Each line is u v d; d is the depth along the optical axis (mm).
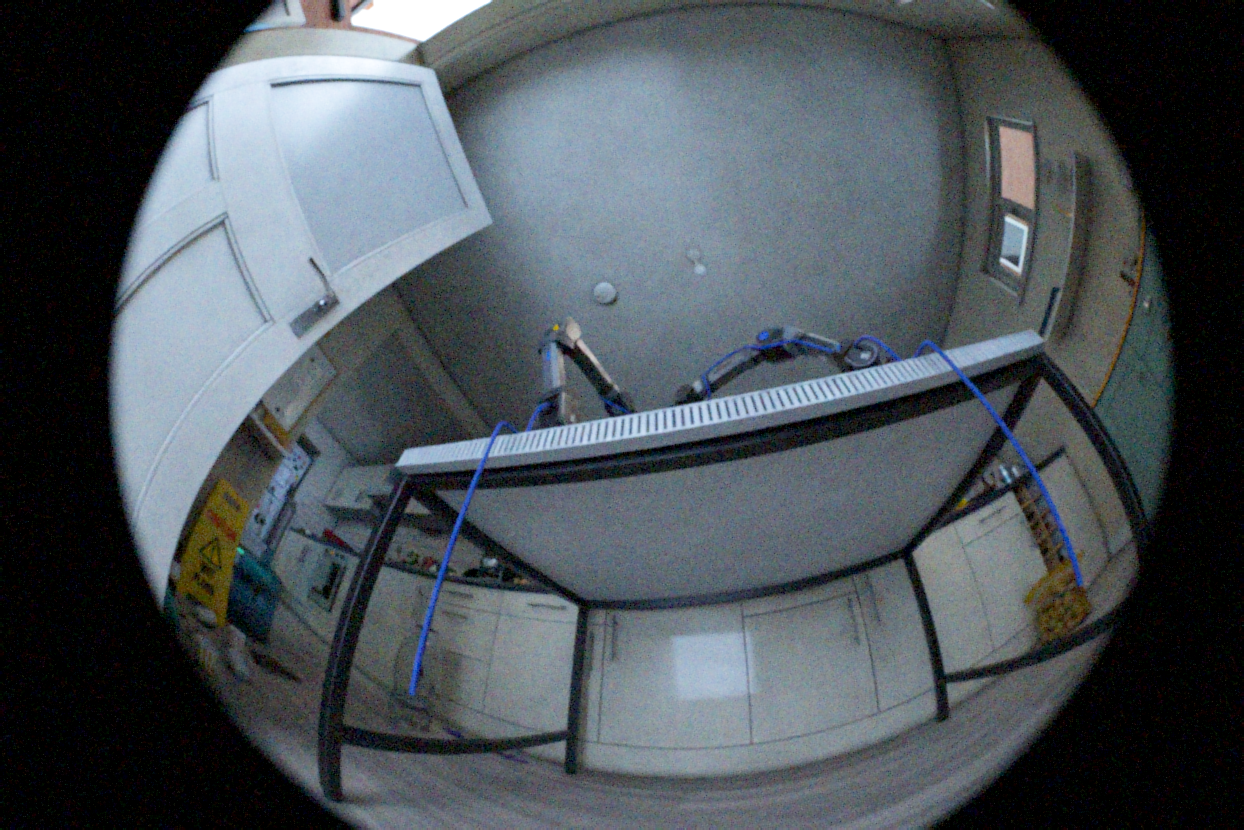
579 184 1570
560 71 1132
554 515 645
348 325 1503
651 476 534
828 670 766
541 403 723
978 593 664
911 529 798
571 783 472
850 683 685
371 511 2528
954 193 1299
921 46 658
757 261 1837
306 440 2828
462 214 1100
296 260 417
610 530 680
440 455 522
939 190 1322
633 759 659
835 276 1852
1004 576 628
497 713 850
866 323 2058
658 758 651
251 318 313
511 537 751
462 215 1100
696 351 2283
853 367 552
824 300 1972
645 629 1127
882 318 2018
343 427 3077
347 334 1493
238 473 633
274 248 348
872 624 834
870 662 716
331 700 159
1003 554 702
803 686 753
